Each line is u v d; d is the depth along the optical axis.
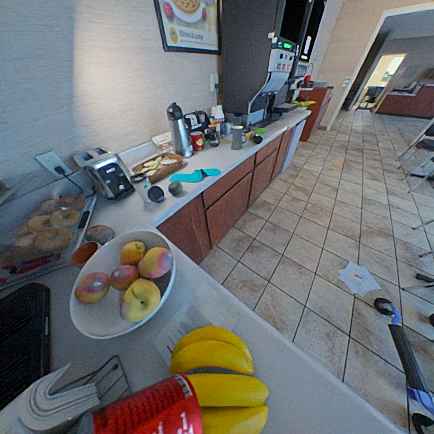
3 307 0.301
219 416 0.160
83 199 0.565
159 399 0.132
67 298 0.335
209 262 1.315
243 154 0.865
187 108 0.995
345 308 0.967
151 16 0.593
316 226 1.512
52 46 0.434
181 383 0.157
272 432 0.184
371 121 4.536
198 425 0.130
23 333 0.266
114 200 0.622
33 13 0.375
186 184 0.666
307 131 3.108
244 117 1.122
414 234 1.341
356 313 0.938
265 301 1.053
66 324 0.295
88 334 0.216
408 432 0.576
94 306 0.284
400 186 1.912
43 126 0.508
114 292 0.329
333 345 0.833
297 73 1.115
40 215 0.469
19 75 0.411
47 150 0.548
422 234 1.333
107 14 0.492
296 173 2.293
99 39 0.511
